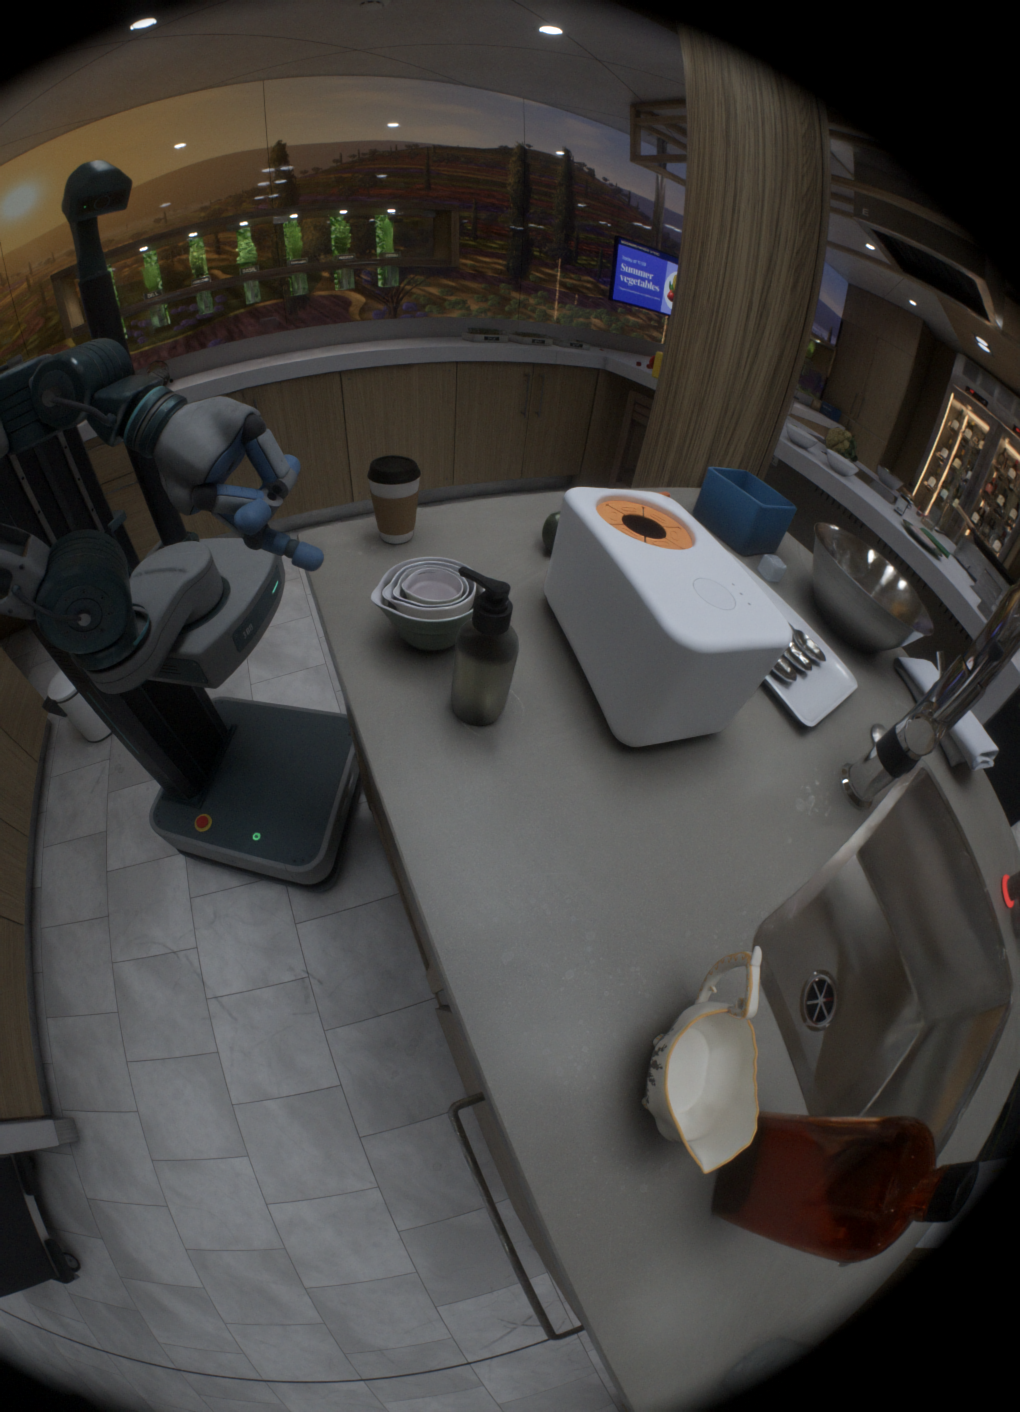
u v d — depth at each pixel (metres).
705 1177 0.155
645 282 1.501
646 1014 0.242
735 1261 0.090
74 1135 0.671
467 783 0.358
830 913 0.414
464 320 1.824
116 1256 0.439
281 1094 0.846
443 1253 0.566
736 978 0.245
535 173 1.074
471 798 0.350
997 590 0.523
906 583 0.401
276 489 0.326
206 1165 0.703
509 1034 0.245
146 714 0.819
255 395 1.593
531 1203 0.178
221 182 0.888
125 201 0.232
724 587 0.288
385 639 0.457
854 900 0.415
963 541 0.700
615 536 0.324
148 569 0.570
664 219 1.256
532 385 1.893
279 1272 0.511
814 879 0.277
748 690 0.299
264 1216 0.626
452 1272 0.524
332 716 1.210
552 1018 0.249
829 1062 0.290
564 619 0.423
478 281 1.641
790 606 0.500
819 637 0.436
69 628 0.386
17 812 1.118
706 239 0.355
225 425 0.271
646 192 1.102
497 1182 0.692
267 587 0.683
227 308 1.459
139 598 0.535
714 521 0.594
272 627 1.807
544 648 0.444
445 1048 0.919
